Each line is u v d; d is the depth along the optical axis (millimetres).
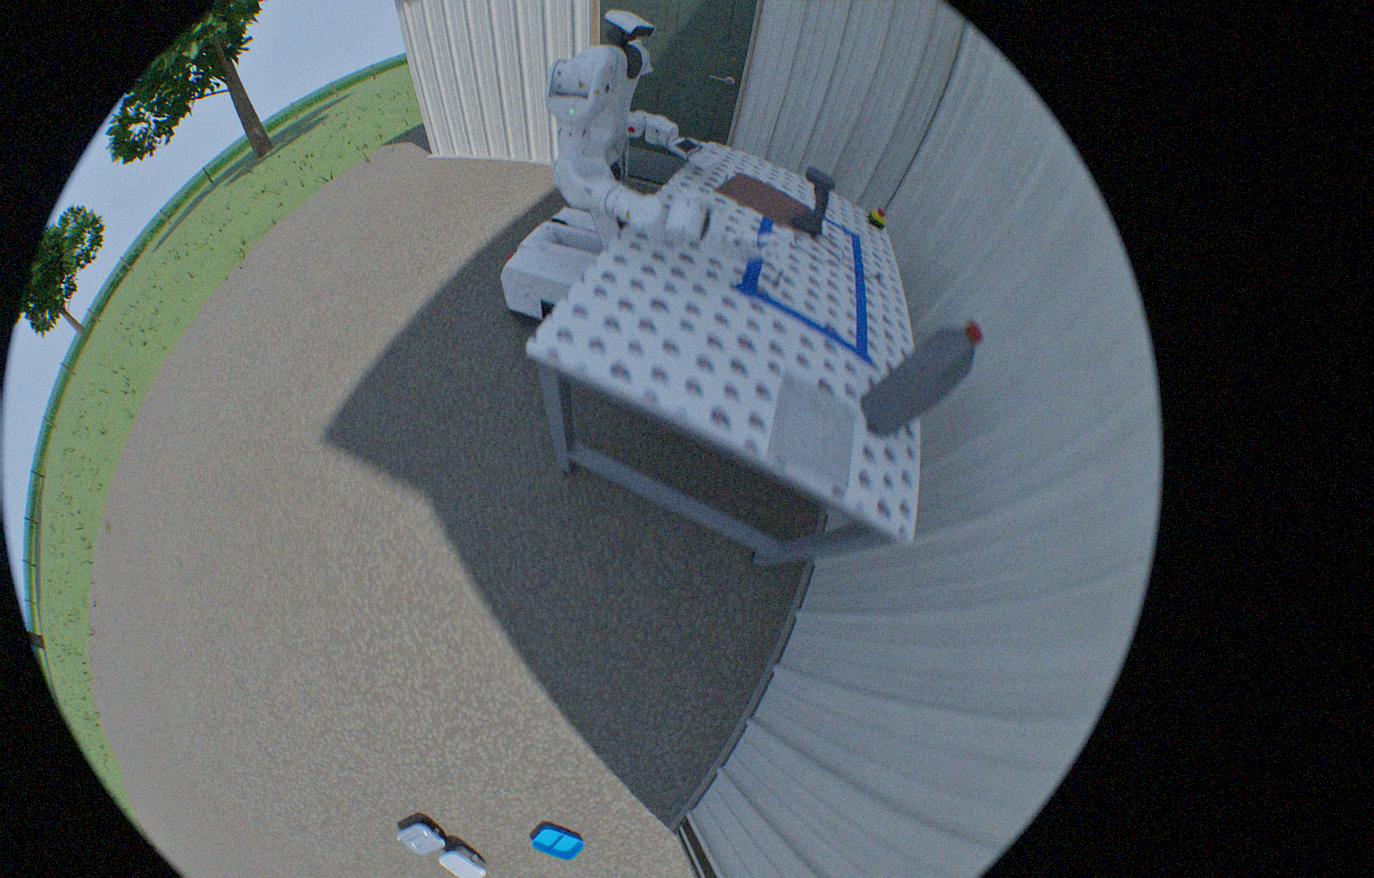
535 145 2190
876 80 617
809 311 691
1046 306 238
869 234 883
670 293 695
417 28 1136
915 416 460
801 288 721
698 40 973
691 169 954
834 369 630
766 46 822
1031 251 249
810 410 587
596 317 668
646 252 749
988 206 399
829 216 897
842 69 696
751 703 992
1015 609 247
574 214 1373
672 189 882
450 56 1447
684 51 1084
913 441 567
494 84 1689
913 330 950
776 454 548
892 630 608
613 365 625
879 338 673
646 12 882
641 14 906
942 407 714
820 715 673
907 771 283
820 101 972
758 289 710
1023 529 302
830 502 575
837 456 553
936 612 474
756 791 660
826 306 702
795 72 893
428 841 709
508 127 2072
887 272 794
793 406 590
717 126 1504
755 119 1329
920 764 266
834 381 618
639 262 734
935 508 635
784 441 564
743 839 522
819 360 637
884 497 525
